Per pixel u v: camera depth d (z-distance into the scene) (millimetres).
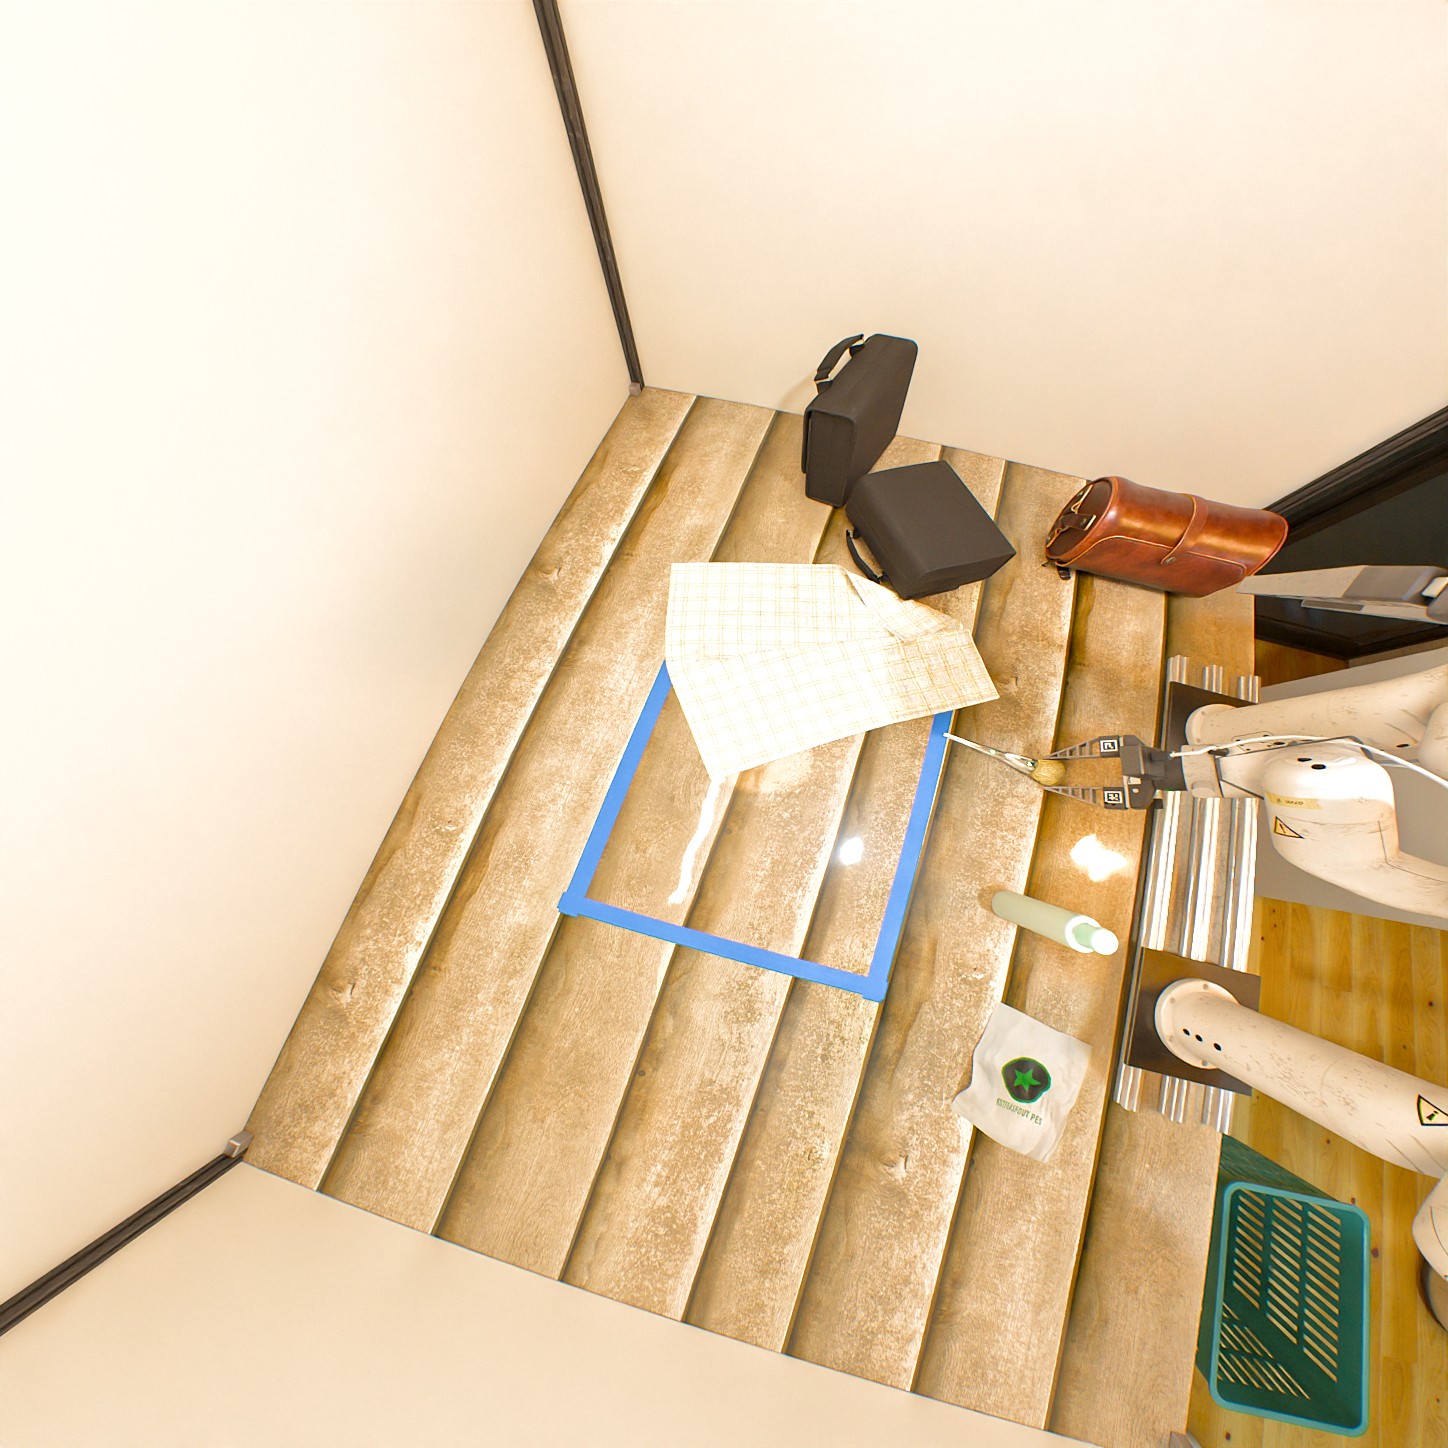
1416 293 414
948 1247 471
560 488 708
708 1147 499
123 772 307
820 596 685
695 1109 509
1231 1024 446
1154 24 315
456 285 416
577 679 651
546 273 514
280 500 346
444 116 346
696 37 381
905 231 489
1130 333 525
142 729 310
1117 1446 421
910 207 467
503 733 630
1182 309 487
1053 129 383
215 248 258
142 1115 385
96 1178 361
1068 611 682
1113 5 312
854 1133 502
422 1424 331
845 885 578
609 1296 459
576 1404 367
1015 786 611
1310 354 489
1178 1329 448
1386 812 315
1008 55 349
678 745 626
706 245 555
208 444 292
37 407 219
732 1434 372
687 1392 394
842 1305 457
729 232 534
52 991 301
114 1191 378
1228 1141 1024
